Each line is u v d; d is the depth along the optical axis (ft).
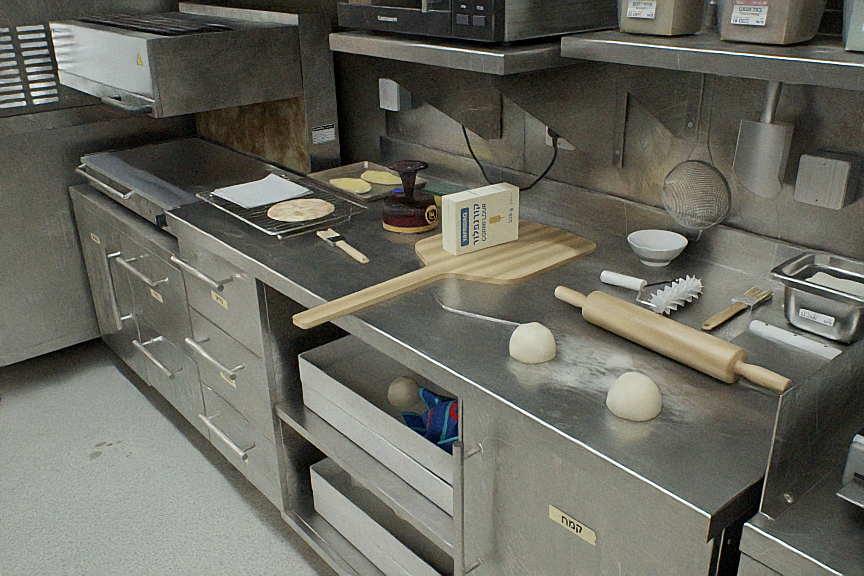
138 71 6.661
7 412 9.285
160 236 7.419
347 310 4.706
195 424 7.862
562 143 5.904
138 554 7.058
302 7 8.375
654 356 4.149
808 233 4.816
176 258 6.470
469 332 4.452
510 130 6.534
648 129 5.494
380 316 4.669
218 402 7.147
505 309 4.718
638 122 5.542
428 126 7.343
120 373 10.076
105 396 9.566
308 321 4.547
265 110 8.113
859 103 4.383
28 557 7.056
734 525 3.179
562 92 5.210
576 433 3.521
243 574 6.804
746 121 4.613
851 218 4.592
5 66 8.454
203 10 8.571
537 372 4.024
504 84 4.845
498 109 6.537
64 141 8.981
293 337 6.161
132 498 7.779
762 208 5.003
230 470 8.158
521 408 3.719
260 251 5.707
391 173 7.460
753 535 2.941
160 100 6.594
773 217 4.963
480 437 4.126
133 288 8.199
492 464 4.110
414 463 5.144
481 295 4.911
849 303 4.064
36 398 9.561
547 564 3.984
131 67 6.760
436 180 7.295
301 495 6.724
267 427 6.396
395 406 5.728
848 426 3.389
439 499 5.027
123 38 6.715
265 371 6.103
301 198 6.875
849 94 4.410
